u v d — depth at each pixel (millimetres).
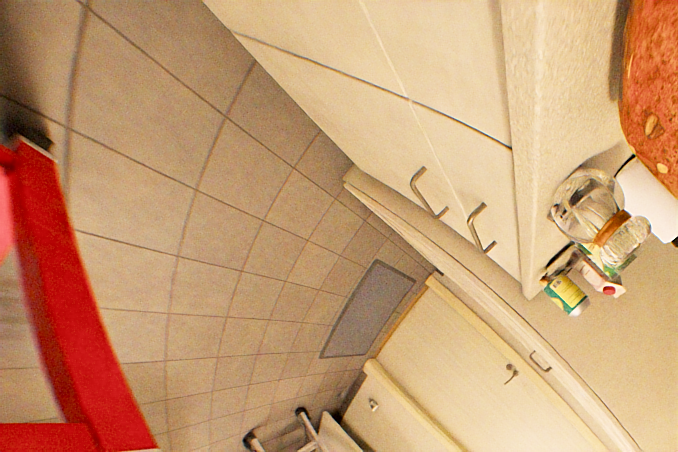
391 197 492
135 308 207
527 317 568
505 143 118
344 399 1855
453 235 522
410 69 72
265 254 467
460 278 732
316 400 1459
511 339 1587
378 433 1913
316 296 829
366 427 1913
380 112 139
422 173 245
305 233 539
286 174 326
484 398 1806
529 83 51
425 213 506
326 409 1682
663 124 55
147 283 207
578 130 92
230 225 306
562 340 575
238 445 908
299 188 390
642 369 567
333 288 885
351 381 1747
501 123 98
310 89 129
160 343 306
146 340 264
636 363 565
